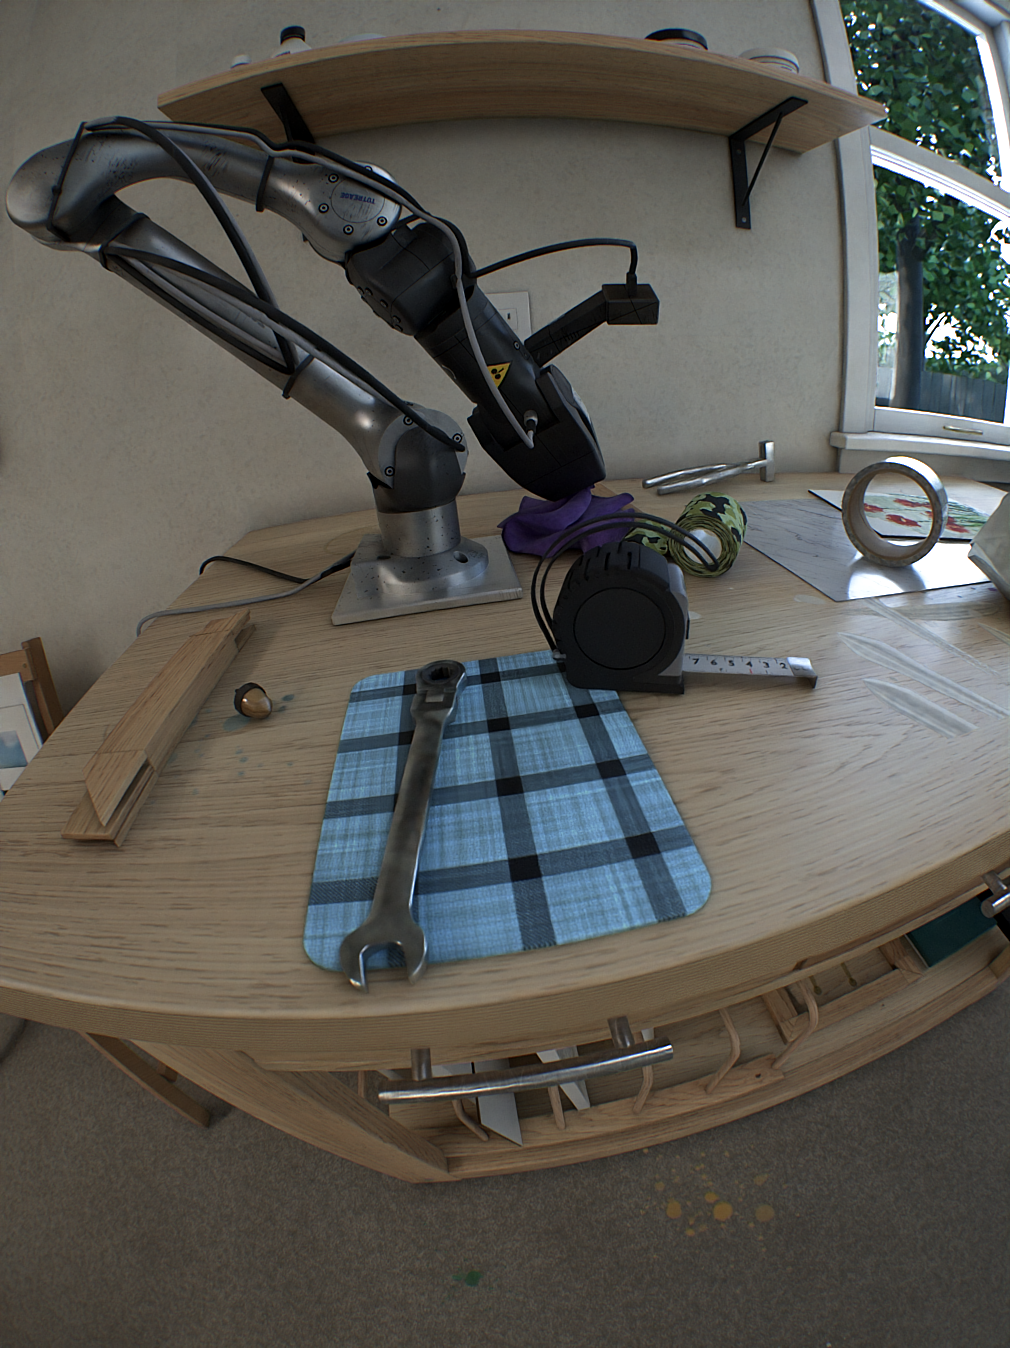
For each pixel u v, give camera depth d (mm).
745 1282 390
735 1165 583
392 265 300
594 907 165
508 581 403
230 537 692
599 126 491
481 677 298
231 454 636
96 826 189
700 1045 708
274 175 238
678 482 653
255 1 288
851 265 612
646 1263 452
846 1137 576
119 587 686
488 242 562
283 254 519
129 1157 519
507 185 524
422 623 370
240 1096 278
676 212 567
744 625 335
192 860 187
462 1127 600
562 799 212
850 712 246
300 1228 488
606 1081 672
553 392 397
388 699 284
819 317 663
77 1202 386
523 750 241
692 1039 719
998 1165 412
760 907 159
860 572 402
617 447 730
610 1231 510
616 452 733
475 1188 589
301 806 217
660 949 151
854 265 612
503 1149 568
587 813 204
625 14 388
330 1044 145
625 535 445
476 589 393
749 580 400
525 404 405
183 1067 244
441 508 395
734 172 535
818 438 765
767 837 186
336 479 685
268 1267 407
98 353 515
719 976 159
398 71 328
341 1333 321
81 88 280
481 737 251
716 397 712
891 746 220
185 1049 226
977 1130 491
